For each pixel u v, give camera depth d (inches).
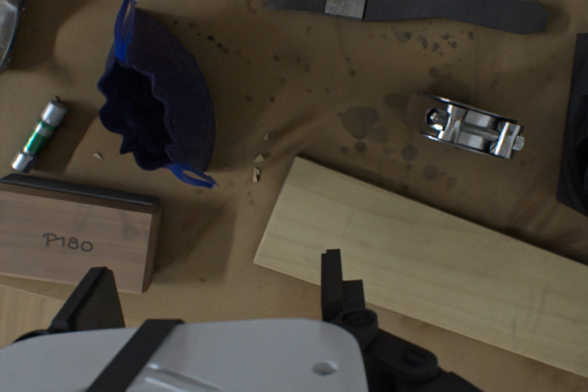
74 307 8.18
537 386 20.44
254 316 19.12
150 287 18.64
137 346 6.17
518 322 19.42
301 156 17.88
